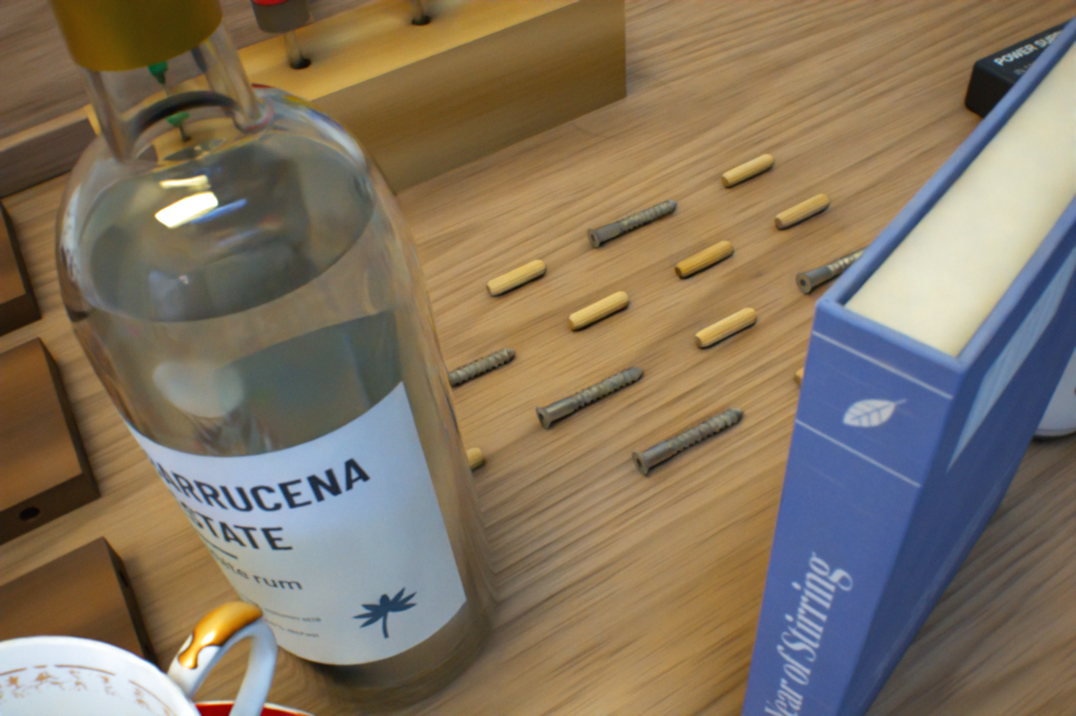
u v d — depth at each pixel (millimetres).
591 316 435
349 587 260
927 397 144
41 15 530
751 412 398
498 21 495
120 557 372
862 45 580
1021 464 370
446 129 510
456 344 438
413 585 273
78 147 551
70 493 385
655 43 601
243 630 225
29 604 342
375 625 277
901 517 166
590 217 492
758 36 597
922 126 521
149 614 357
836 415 161
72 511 392
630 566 354
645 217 480
